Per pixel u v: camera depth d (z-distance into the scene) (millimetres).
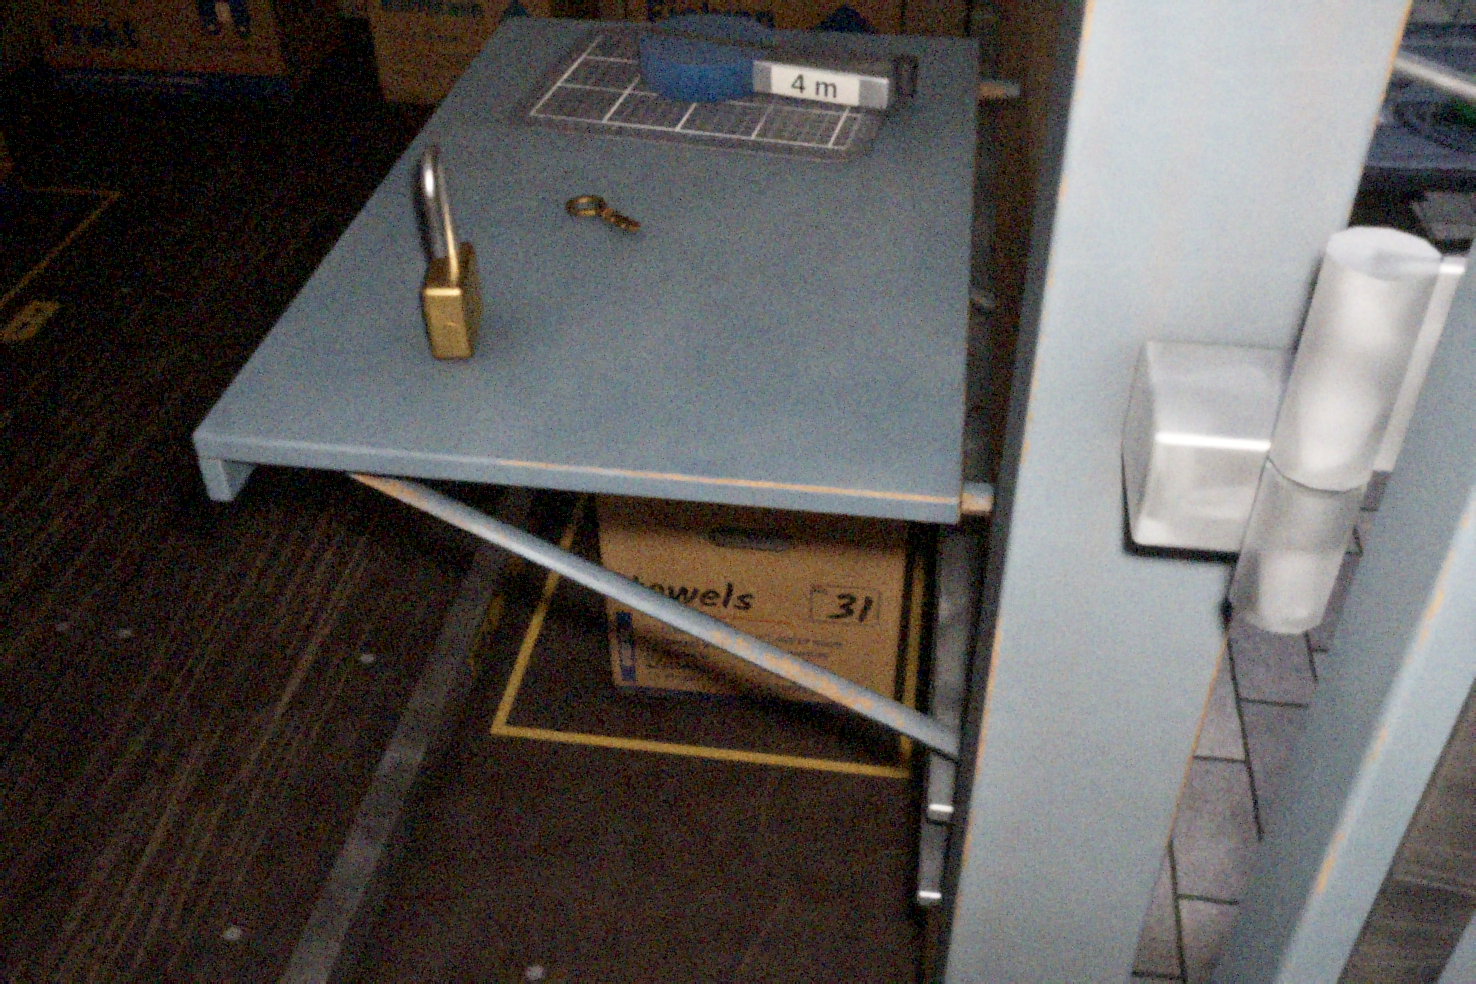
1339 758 377
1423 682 336
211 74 3097
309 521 2015
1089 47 371
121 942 1484
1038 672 513
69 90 3158
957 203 837
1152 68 371
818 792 1631
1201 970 1451
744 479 635
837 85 928
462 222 823
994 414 1012
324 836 1588
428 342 724
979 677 573
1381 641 352
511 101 955
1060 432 447
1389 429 352
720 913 1506
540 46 1030
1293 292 405
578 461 646
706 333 729
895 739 1692
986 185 1363
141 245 2640
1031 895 594
